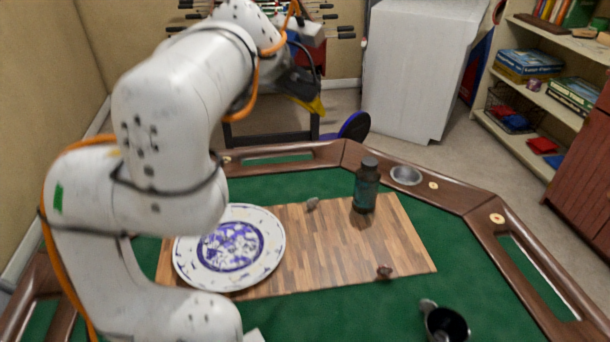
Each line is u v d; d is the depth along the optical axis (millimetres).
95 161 321
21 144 1804
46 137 2028
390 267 781
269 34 458
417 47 2219
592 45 1922
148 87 257
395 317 730
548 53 2477
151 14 2667
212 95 298
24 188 1793
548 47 2472
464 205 980
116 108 264
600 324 712
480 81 2919
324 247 868
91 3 2557
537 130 2579
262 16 451
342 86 3296
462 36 2067
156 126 260
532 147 2368
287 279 796
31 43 1976
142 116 258
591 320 718
